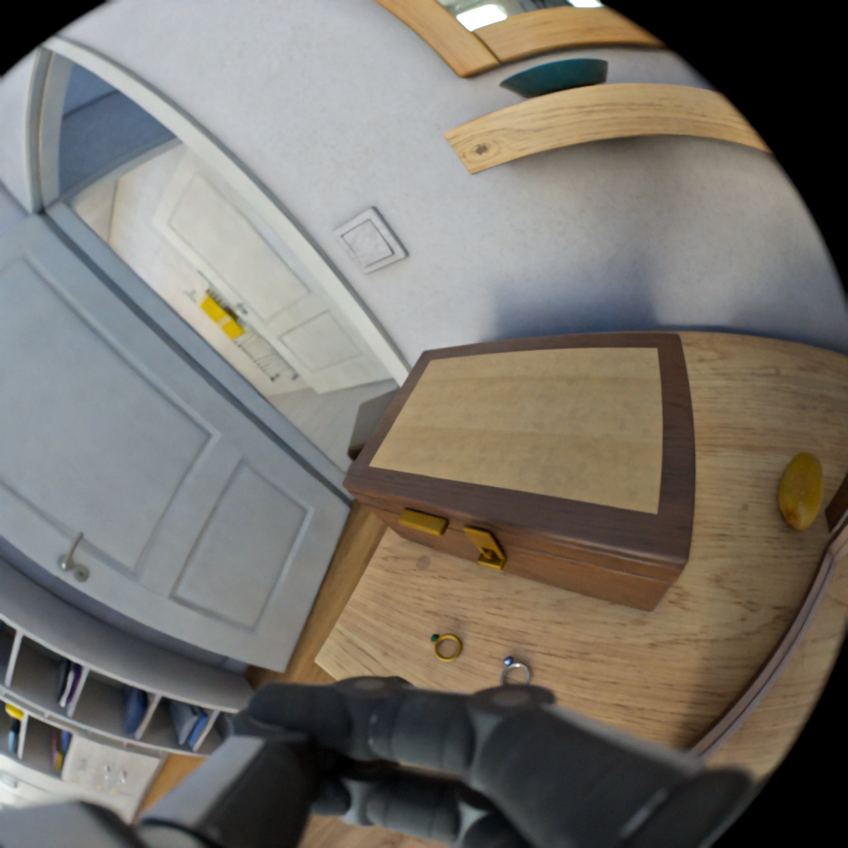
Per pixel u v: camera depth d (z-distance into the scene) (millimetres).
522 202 233
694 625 106
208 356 1178
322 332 2133
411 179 270
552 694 56
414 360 551
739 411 133
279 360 2952
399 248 358
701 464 151
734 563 100
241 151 297
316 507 1522
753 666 51
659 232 158
